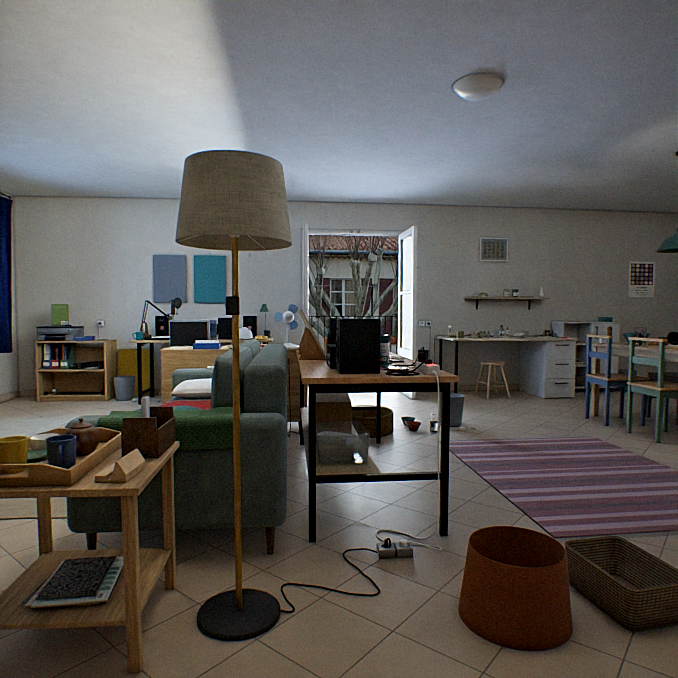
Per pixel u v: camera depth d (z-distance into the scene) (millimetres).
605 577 1667
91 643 1527
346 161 4788
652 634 1570
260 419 2053
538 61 2866
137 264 6283
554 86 3179
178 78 3091
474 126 3879
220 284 6367
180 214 1511
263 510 2055
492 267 6756
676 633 1572
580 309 6920
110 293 6270
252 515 2052
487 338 6065
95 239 6214
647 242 6966
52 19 2444
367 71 3007
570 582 1864
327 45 2714
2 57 2800
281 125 3876
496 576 1550
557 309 6885
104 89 3231
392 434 4308
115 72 3004
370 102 3451
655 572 1760
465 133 4031
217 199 1439
